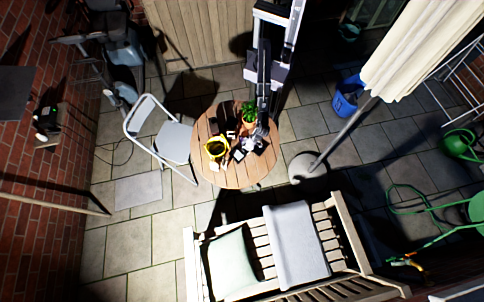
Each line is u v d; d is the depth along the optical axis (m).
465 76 2.407
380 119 2.355
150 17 2.039
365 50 2.824
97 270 1.713
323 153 1.619
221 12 2.151
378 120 2.350
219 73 2.643
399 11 3.036
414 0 0.676
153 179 2.032
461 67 2.698
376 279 1.074
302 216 1.472
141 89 2.321
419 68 0.748
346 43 2.664
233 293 1.282
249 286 1.298
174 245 1.794
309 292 1.151
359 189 2.013
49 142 1.503
